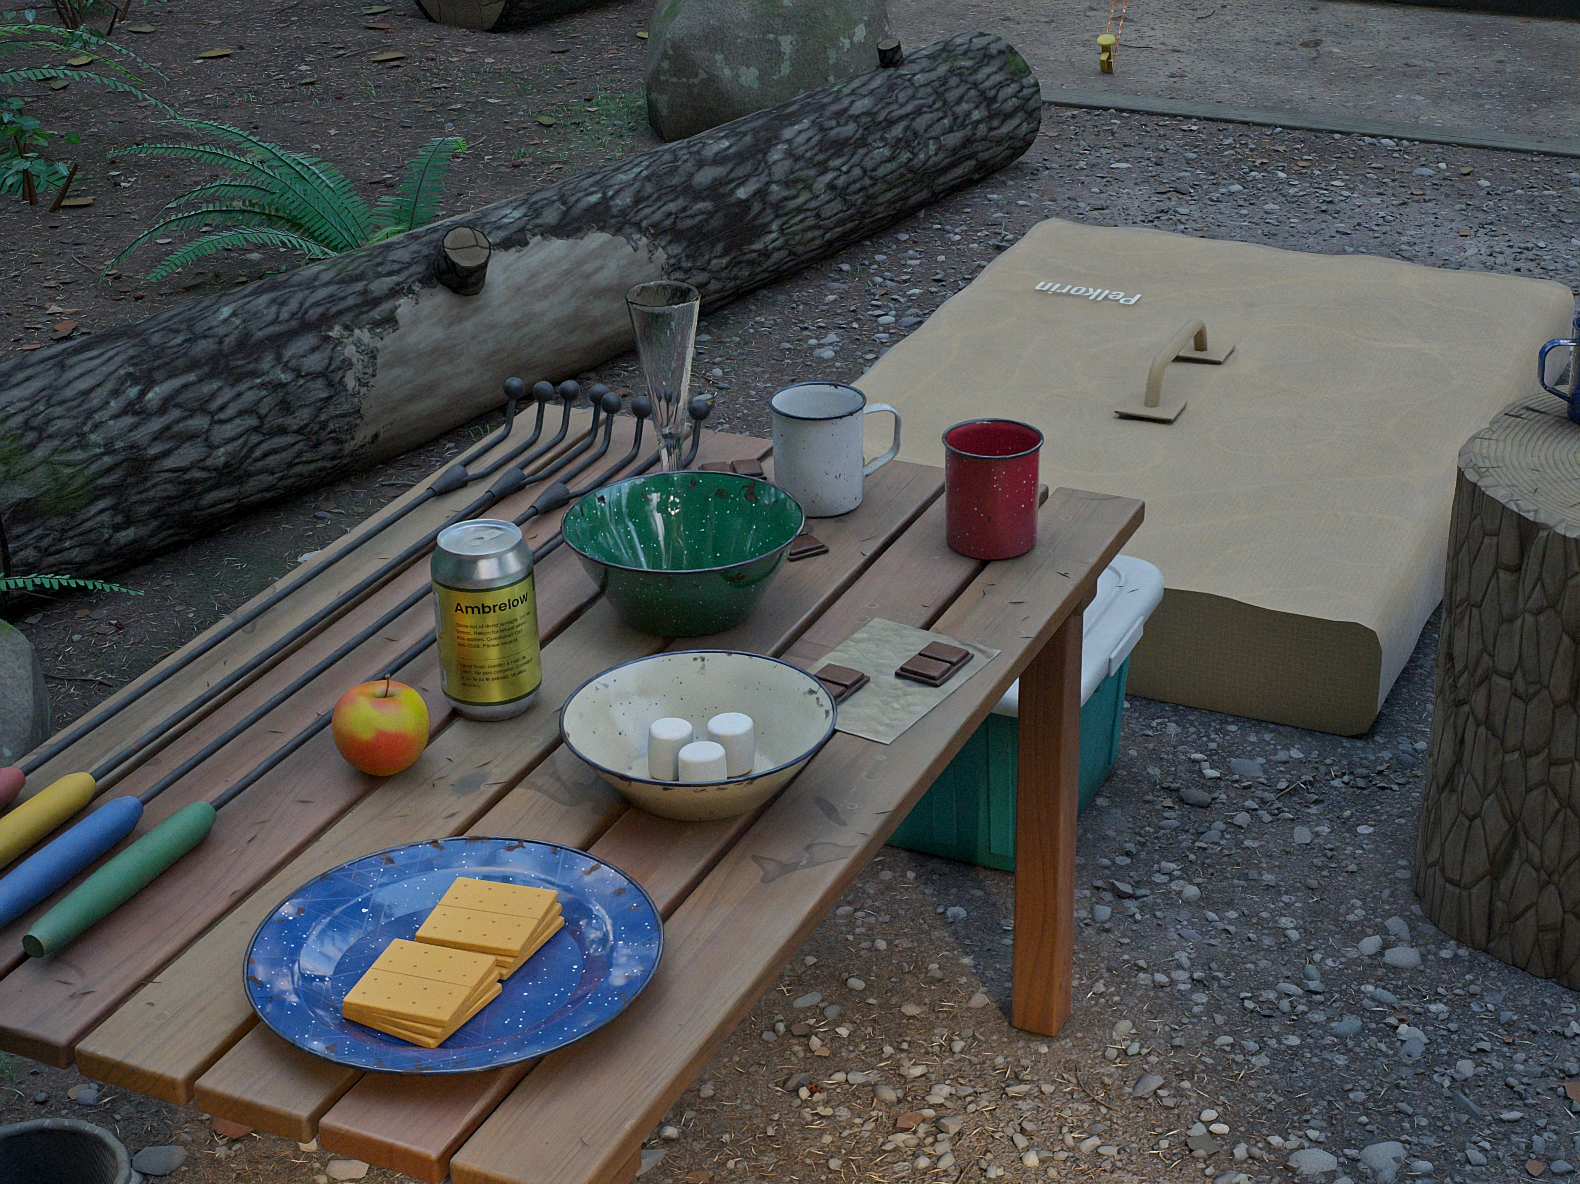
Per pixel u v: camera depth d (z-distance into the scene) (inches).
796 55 173.26
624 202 137.02
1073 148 173.58
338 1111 51.31
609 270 134.17
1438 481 109.26
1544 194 162.34
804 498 76.39
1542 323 126.84
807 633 69.88
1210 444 113.37
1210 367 121.72
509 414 82.94
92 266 155.63
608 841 60.39
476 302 127.28
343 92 190.86
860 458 76.64
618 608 69.75
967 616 70.59
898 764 63.35
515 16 205.81
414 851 58.85
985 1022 83.57
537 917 56.03
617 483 72.59
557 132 179.52
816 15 172.96
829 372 136.70
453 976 54.06
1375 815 94.87
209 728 65.78
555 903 56.95
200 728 65.79
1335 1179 76.10
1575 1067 80.54
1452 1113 78.81
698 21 173.27
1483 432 85.57
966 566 73.47
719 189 141.97
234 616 71.60
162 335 116.54
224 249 158.15
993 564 73.55
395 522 77.11
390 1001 53.29
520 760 63.94
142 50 204.56
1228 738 100.25
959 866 92.06
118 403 112.62
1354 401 117.76
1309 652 99.01
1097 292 131.16
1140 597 92.94
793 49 173.22
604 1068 52.42
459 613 64.18
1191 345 123.62
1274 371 120.92
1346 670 98.64
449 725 66.16
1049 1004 81.96
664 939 55.31
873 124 153.25
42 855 58.44
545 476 79.60
